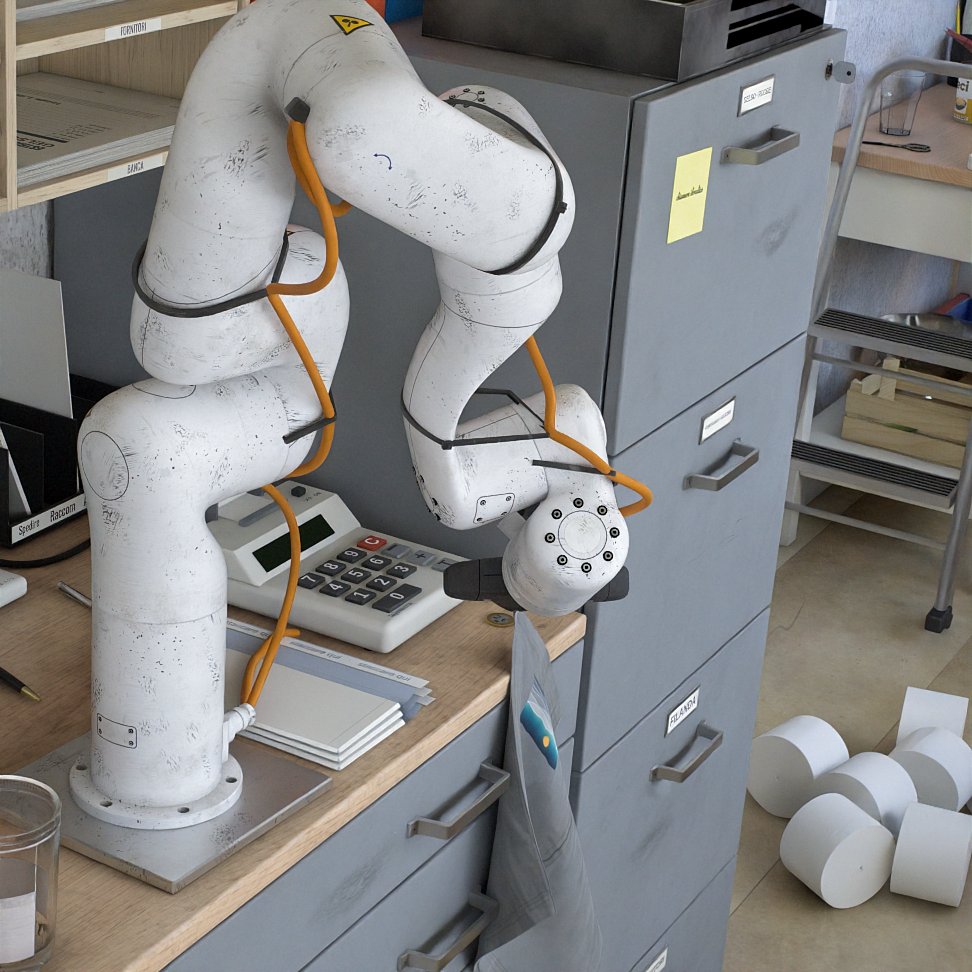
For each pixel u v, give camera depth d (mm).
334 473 2106
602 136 1864
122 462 1484
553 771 1928
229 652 1832
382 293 2019
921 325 4691
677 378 2041
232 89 1394
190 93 1396
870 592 4186
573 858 1971
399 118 1317
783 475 2384
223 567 1561
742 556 2330
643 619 2117
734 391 2185
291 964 1645
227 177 1388
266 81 1402
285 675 1802
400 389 2041
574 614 1988
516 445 1597
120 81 2050
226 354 1457
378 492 2088
